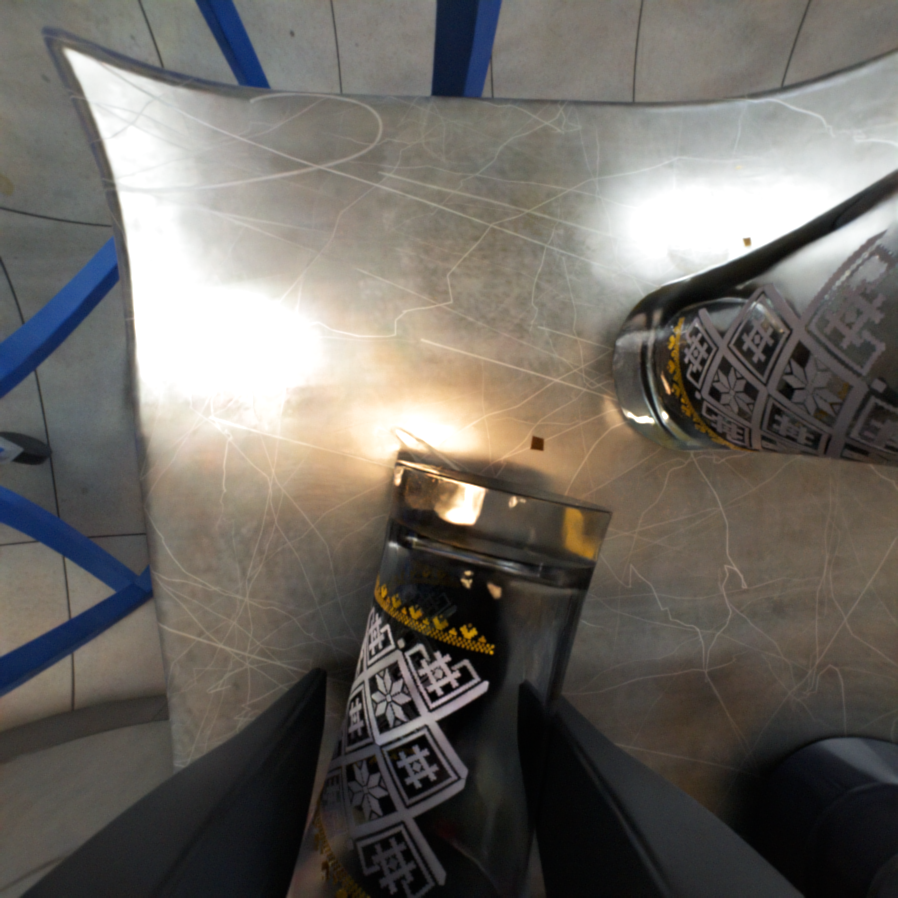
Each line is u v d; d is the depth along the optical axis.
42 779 0.795
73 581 0.918
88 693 0.941
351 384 0.095
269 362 0.092
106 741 0.840
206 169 0.088
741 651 0.110
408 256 0.094
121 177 0.086
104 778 0.762
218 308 0.090
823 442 0.058
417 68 0.911
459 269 0.095
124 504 0.917
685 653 0.109
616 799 0.055
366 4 0.893
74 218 0.866
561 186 0.096
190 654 0.095
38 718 0.935
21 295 0.868
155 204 0.087
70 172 0.861
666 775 0.111
